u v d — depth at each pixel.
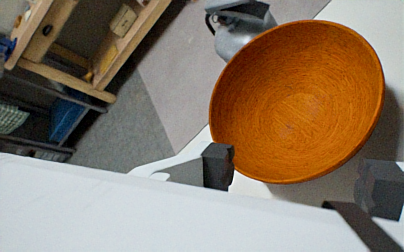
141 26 1.971
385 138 0.159
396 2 0.181
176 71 1.867
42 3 1.542
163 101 1.852
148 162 1.734
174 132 1.657
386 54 0.174
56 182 0.053
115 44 2.172
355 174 0.163
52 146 2.386
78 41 2.377
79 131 2.672
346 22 0.200
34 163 0.064
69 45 2.367
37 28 1.670
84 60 2.444
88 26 2.322
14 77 1.802
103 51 2.304
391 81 0.167
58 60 2.410
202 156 0.085
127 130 2.049
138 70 2.257
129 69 2.379
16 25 1.897
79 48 2.426
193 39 1.858
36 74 2.413
